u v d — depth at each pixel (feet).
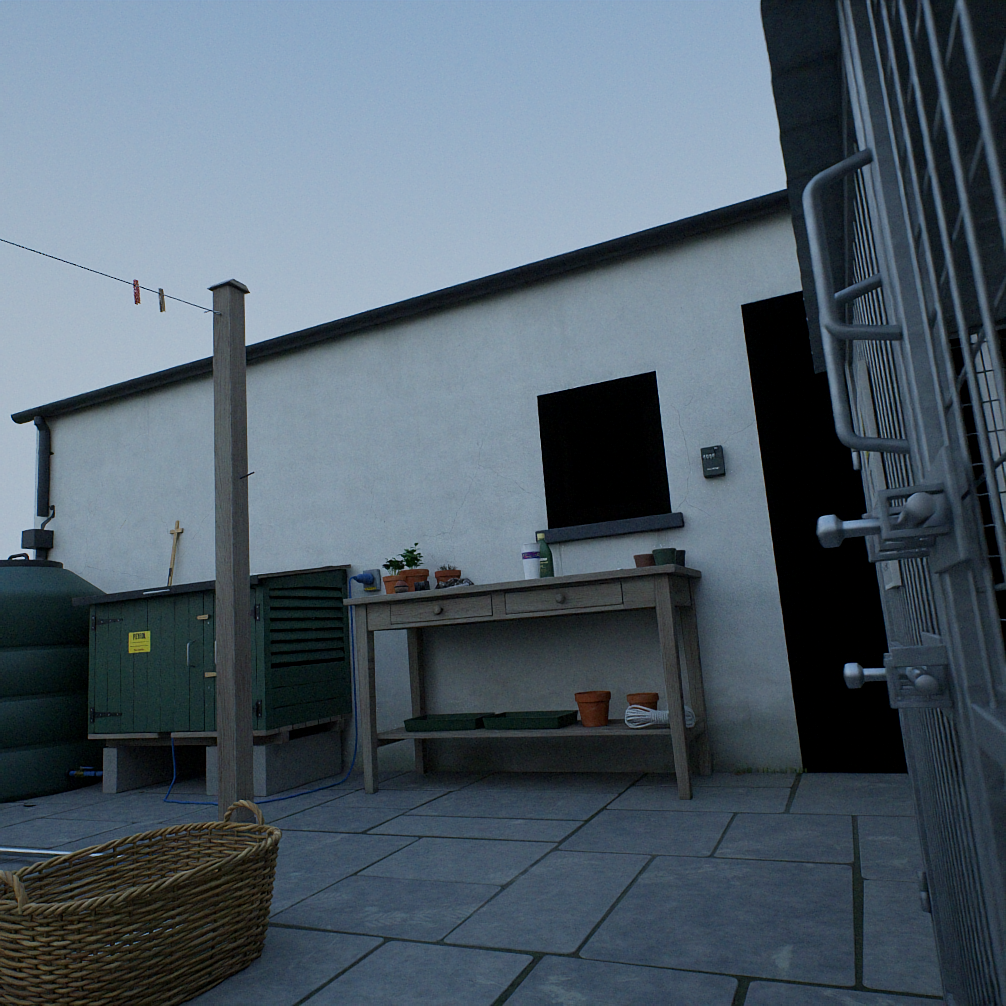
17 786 12.344
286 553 14.049
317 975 4.885
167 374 15.386
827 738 12.669
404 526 13.035
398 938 5.419
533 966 4.799
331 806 10.126
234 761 7.427
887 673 1.531
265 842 5.261
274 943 5.477
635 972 4.592
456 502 12.682
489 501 12.411
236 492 7.930
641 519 11.168
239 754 7.477
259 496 14.500
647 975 4.541
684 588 10.297
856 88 1.645
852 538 20.438
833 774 9.741
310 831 8.817
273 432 14.531
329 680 13.183
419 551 12.853
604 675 11.258
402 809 9.581
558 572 11.760
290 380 14.516
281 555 14.094
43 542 16.607
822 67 2.035
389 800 10.193
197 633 11.828
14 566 13.562
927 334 1.374
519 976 4.673
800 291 10.798
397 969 4.885
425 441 13.068
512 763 11.703
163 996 4.505
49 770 12.694
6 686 12.504
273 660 11.408
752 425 10.820
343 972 4.920
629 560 11.319
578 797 9.513
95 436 16.675
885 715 14.560
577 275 12.252
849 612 20.252
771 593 10.431
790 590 11.280
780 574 11.026
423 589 10.811
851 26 1.585
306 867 7.336
